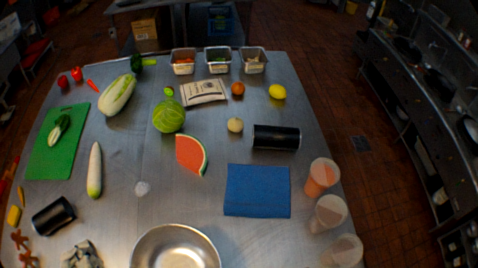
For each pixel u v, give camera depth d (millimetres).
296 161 1018
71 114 1096
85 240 704
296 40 3444
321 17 4214
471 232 1121
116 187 885
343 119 2460
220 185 931
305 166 1004
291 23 3841
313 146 1072
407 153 2224
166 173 946
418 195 1897
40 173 856
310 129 1133
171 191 899
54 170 879
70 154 942
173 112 990
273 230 828
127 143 1022
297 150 1016
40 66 2951
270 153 1036
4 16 1985
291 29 3681
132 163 961
